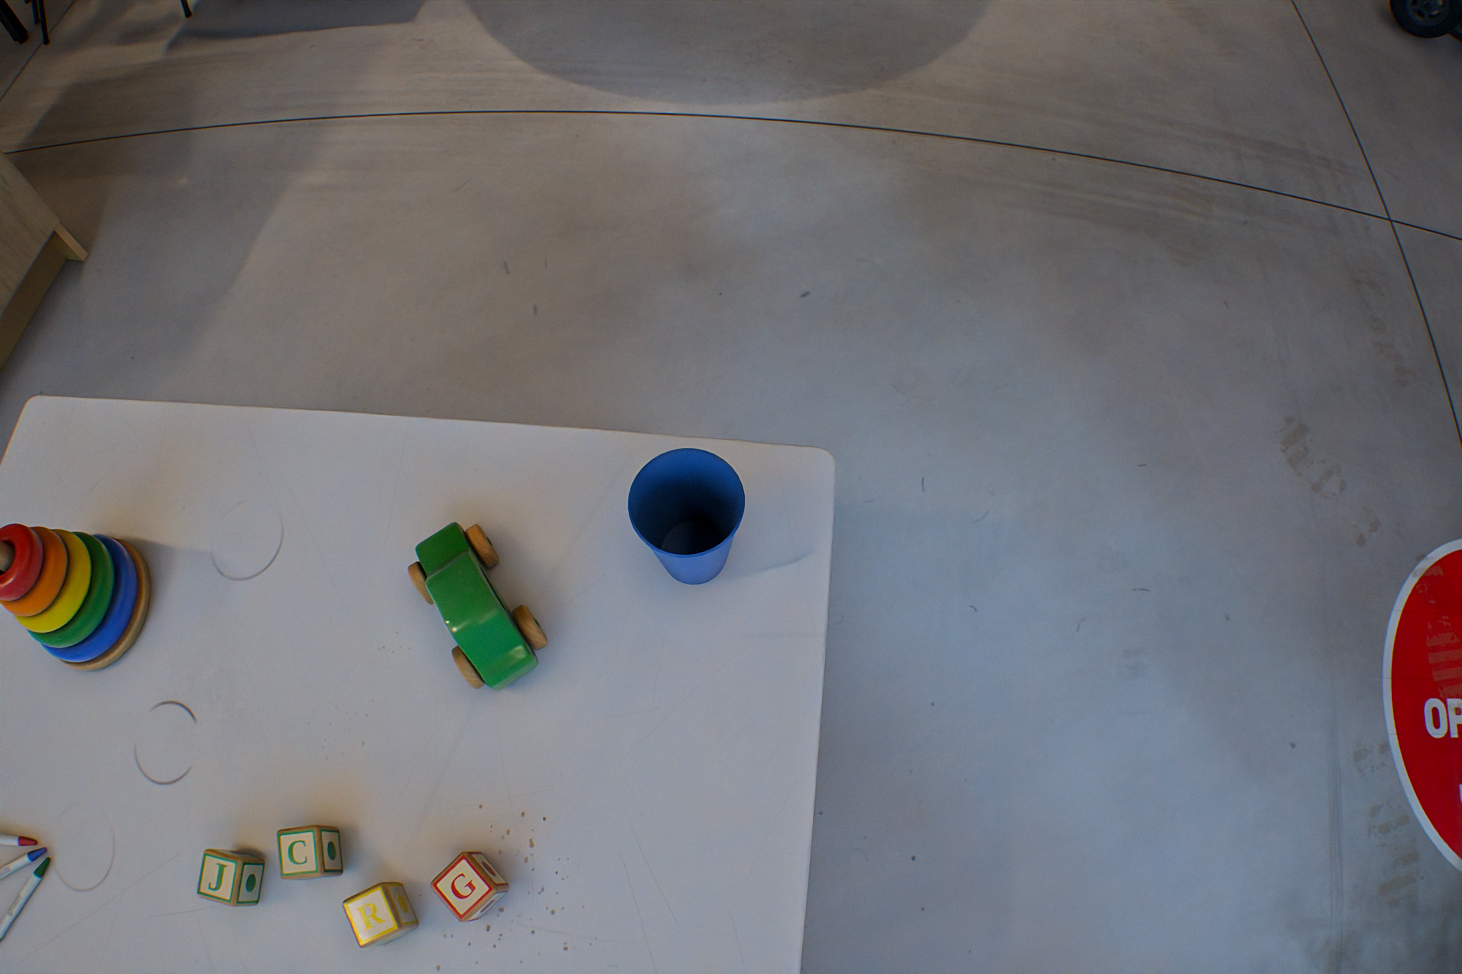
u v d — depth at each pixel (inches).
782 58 60.29
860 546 45.06
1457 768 39.17
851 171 55.47
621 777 21.69
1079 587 44.02
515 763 21.82
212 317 51.76
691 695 22.53
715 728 22.18
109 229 55.69
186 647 22.97
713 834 21.12
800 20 62.26
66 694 22.30
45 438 25.92
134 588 22.78
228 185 56.70
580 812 21.33
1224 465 46.80
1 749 21.52
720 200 54.45
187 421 26.02
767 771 21.74
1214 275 52.37
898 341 50.03
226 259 53.74
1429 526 45.11
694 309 50.99
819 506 24.60
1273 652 42.34
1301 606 43.32
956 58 60.52
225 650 22.95
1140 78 60.31
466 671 21.55
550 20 62.80
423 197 55.20
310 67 61.86
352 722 22.19
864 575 44.44
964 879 38.40
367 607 23.49
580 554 24.09
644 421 48.04
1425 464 46.82
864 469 46.79
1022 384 48.88
